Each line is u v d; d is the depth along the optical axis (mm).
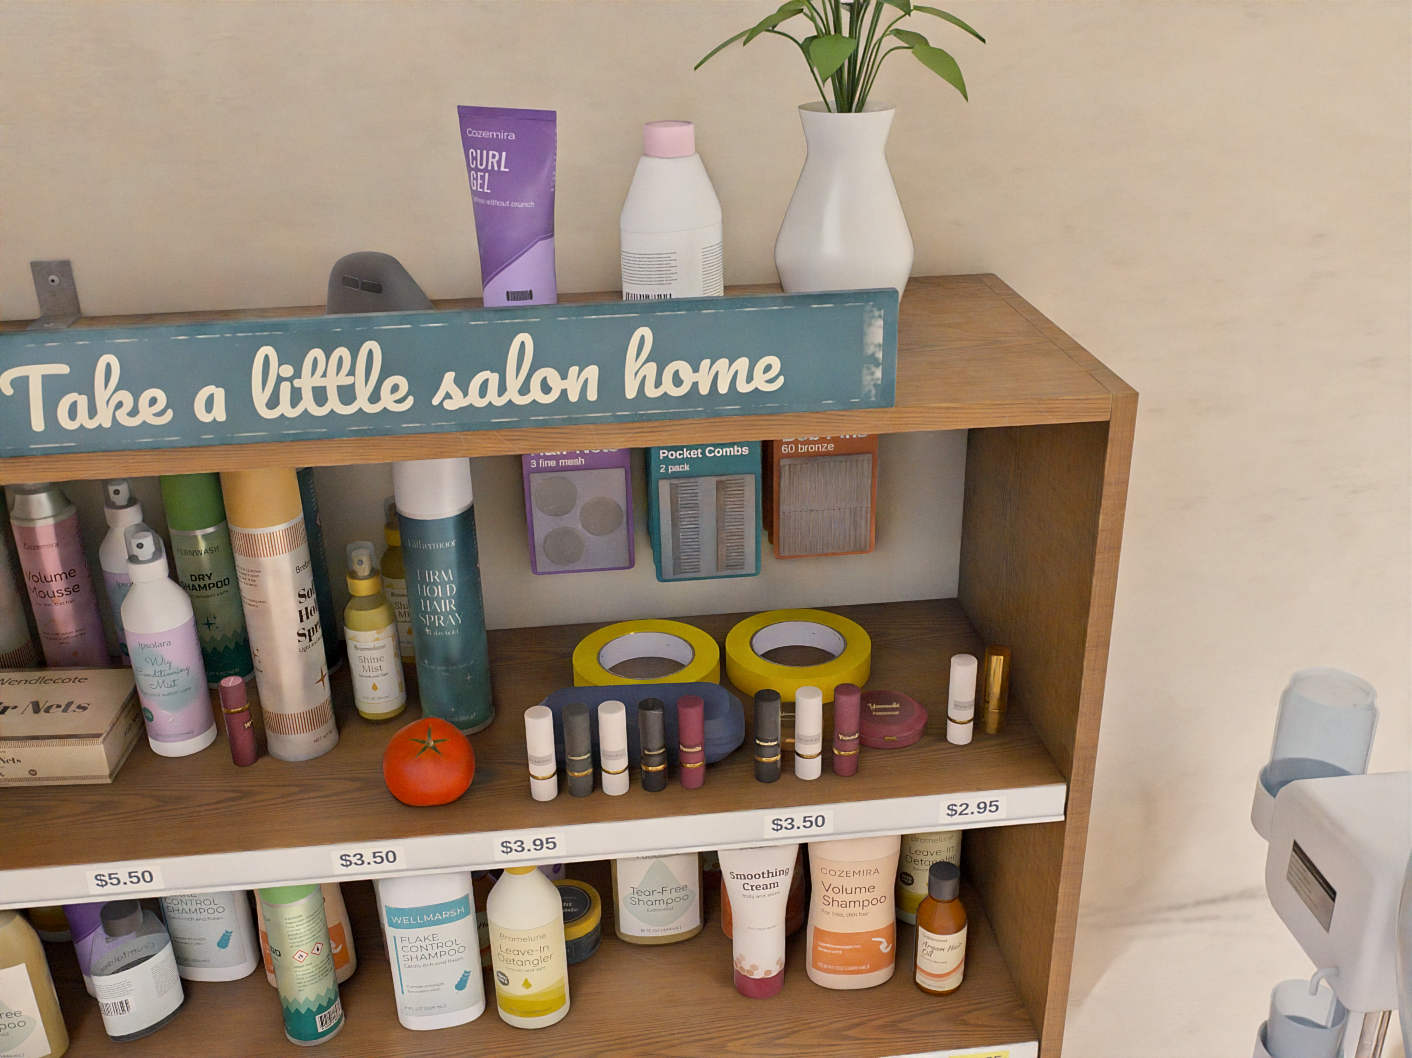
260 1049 1123
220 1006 1168
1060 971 1081
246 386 813
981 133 1119
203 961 1183
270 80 1044
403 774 967
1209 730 1394
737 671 1134
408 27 1039
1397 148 1162
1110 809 1422
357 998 1173
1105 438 897
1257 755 1414
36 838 974
